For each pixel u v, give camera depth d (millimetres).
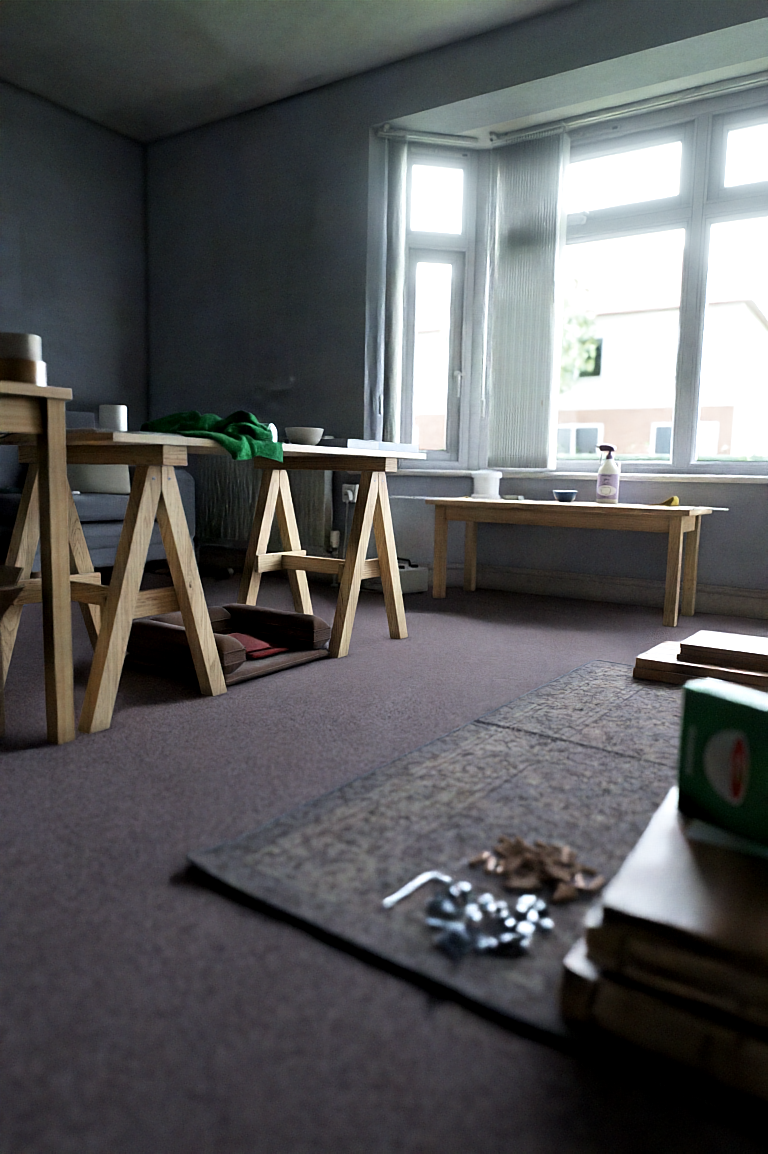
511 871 1076
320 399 3933
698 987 715
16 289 3908
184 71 3641
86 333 4263
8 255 3857
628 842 1191
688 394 3437
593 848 1169
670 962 721
